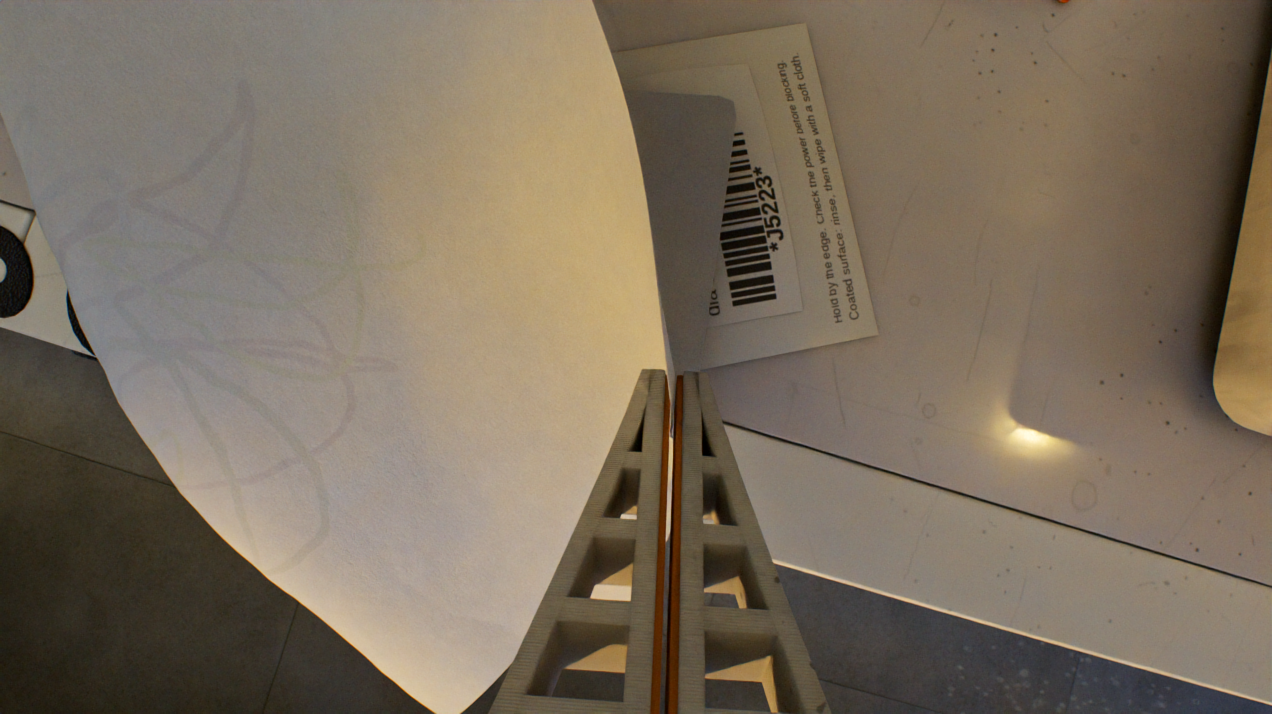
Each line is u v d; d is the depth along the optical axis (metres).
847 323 0.176
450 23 0.140
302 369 0.157
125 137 0.145
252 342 0.154
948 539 0.174
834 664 1.071
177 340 0.150
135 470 1.040
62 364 1.048
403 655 0.178
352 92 0.150
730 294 0.170
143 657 1.015
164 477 1.042
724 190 0.162
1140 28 0.191
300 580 0.170
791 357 0.176
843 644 1.075
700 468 0.101
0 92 0.143
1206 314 0.184
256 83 0.150
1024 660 1.089
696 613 0.083
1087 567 0.175
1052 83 0.187
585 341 0.148
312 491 0.161
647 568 0.088
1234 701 1.102
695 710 0.074
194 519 1.038
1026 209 0.183
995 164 0.184
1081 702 1.087
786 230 0.172
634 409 0.110
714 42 0.181
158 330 0.149
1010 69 0.187
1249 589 0.177
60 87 0.142
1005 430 0.177
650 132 0.166
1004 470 0.176
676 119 0.165
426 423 0.161
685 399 0.112
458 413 0.160
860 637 1.078
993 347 0.179
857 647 1.076
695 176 0.164
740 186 0.172
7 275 0.166
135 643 1.016
